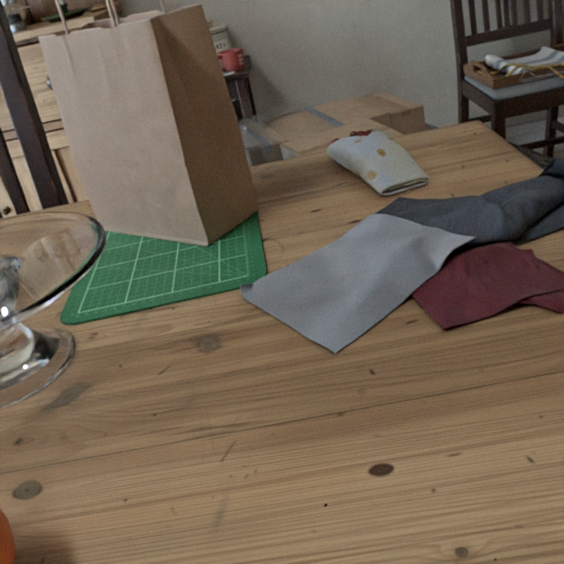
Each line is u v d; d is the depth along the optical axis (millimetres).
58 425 474
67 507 397
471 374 433
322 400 440
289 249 663
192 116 674
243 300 587
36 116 989
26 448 458
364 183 787
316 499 364
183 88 665
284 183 845
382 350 477
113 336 576
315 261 624
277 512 361
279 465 393
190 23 647
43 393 517
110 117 690
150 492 395
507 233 564
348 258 594
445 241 573
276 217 747
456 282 523
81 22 1921
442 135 891
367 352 478
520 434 376
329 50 2473
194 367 507
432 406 413
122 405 481
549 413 386
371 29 2441
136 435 446
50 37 688
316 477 379
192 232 710
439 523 333
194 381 490
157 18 639
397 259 549
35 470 434
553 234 580
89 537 372
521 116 2642
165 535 362
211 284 624
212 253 688
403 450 384
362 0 2387
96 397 497
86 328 600
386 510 347
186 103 663
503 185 699
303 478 380
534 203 598
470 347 459
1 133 997
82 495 404
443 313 496
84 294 661
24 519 395
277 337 521
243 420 438
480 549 315
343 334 498
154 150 672
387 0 2391
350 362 472
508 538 317
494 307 490
